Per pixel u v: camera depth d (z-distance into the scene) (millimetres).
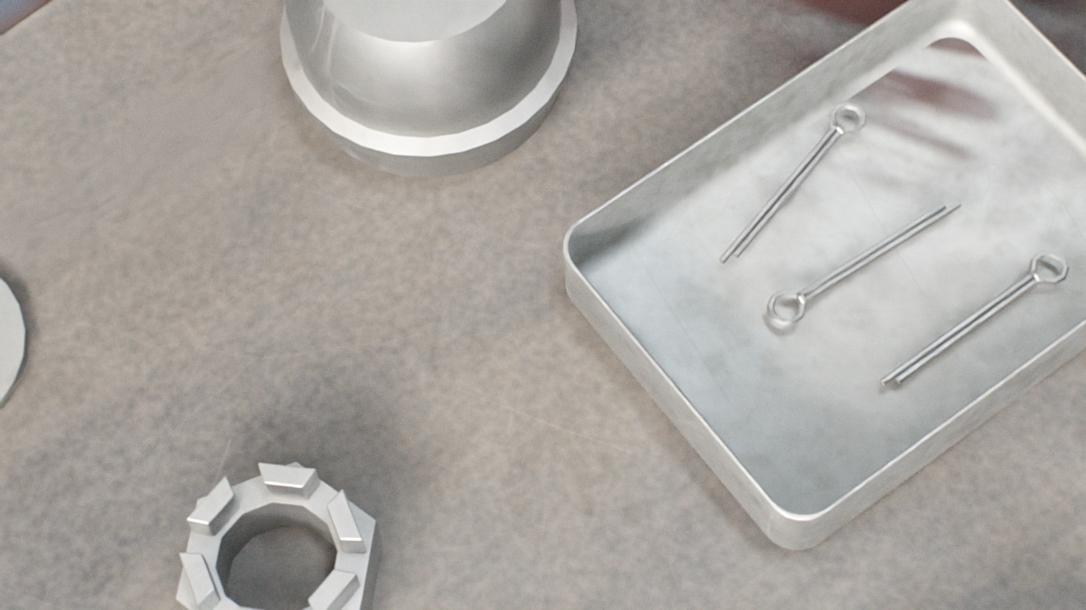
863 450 475
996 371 482
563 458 477
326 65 482
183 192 509
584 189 506
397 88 477
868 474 472
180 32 529
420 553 468
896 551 465
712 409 480
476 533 470
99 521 474
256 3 532
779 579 463
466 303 494
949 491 471
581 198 505
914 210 500
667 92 517
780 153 508
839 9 524
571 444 478
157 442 481
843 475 472
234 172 511
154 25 530
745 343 487
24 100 521
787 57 521
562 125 514
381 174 510
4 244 504
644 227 499
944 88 514
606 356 487
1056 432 476
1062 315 488
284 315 494
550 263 498
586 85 519
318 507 459
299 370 488
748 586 463
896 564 464
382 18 473
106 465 479
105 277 500
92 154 514
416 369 487
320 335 492
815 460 474
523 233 502
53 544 472
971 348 485
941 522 468
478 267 498
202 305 496
